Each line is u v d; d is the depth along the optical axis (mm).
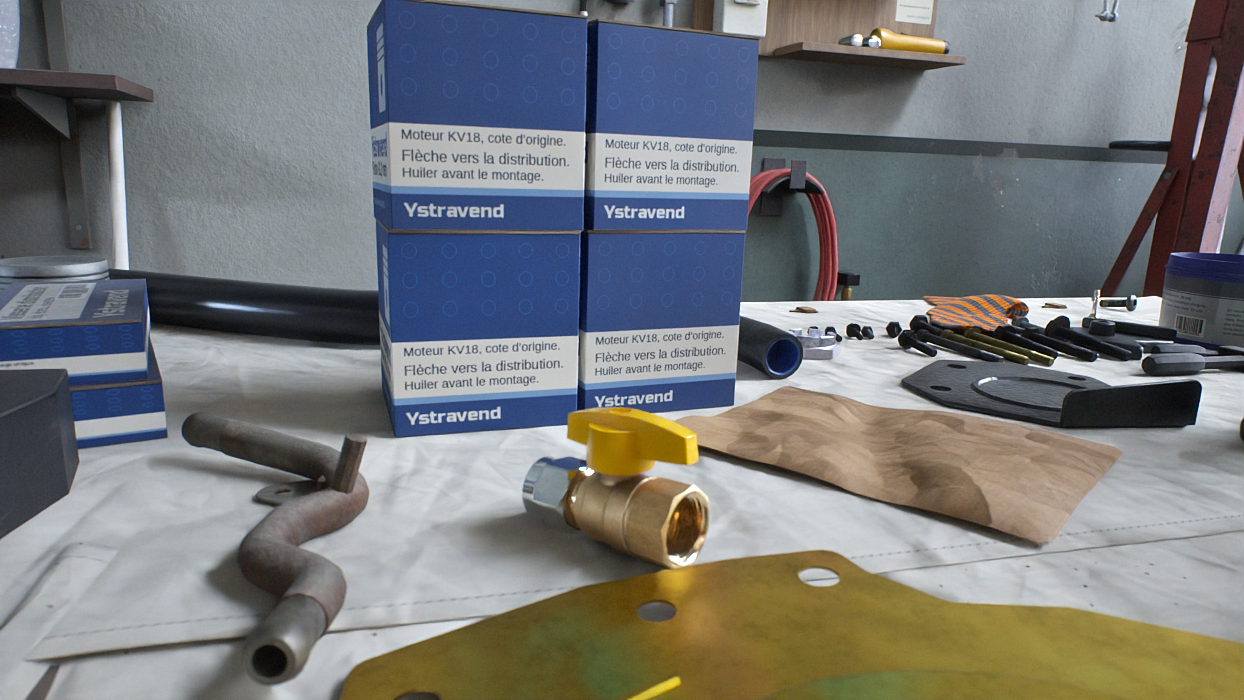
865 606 257
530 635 248
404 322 434
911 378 601
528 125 432
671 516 319
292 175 1679
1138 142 2200
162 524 332
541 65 428
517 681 226
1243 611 291
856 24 1982
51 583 276
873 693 197
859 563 316
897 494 377
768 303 944
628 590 271
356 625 261
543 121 435
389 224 429
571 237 454
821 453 413
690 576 279
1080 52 2234
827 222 2014
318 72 1651
